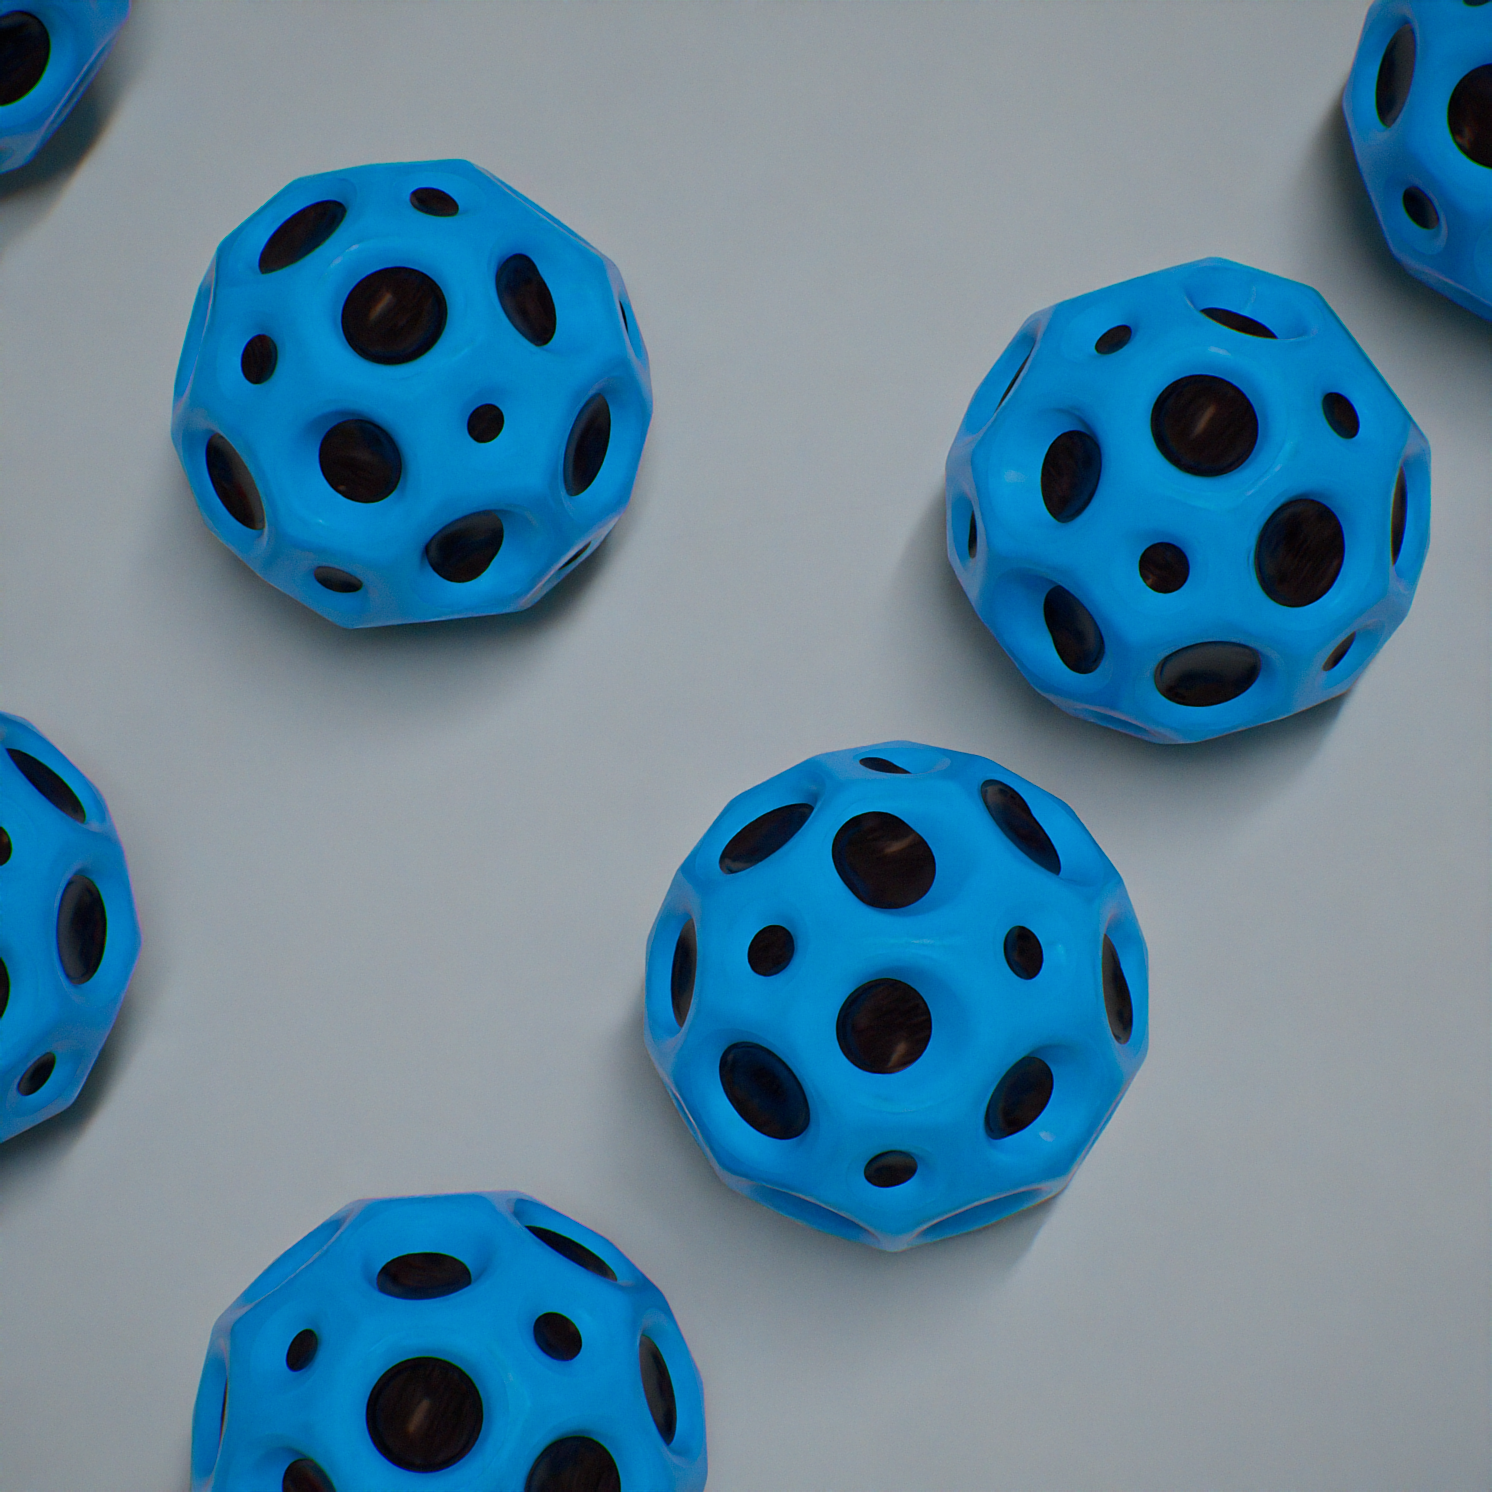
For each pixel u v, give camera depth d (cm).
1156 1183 54.7
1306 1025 55.3
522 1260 48.9
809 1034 49.0
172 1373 54.1
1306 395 51.4
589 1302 49.0
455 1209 49.8
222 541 54.3
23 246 59.0
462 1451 47.9
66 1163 55.0
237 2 60.1
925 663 56.9
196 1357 54.2
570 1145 55.0
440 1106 55.1
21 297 58.8
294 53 59.8
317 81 59.7
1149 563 51.5
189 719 56.8
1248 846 56.0
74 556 57.6
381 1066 55.3
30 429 58.1
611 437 54.1
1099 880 50.8
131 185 59.3
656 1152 54.9
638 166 59.2
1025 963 49.6
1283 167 59.0
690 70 59.6
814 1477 53.6
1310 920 55.7
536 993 55.6
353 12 60.0
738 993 49.6
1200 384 51.7
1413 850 56.0
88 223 59.1
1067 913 49.8
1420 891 55.8
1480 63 53.4
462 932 55.9
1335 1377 53.9
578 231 58.9
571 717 56.7
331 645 57.1
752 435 57.9
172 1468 53.7
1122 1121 54.9
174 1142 55.1
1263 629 51.5
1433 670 56.7
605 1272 50.8
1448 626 56.9
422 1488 47.5
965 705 56.7
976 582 53.3
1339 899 55.8
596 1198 54.7
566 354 52.6
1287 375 51.4
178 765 56.6
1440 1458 53.5
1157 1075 55.1
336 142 59.4
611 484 54.1
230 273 53.0
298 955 55.8
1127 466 51.1
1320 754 56.4
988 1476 53.6
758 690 56.8
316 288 52.0
